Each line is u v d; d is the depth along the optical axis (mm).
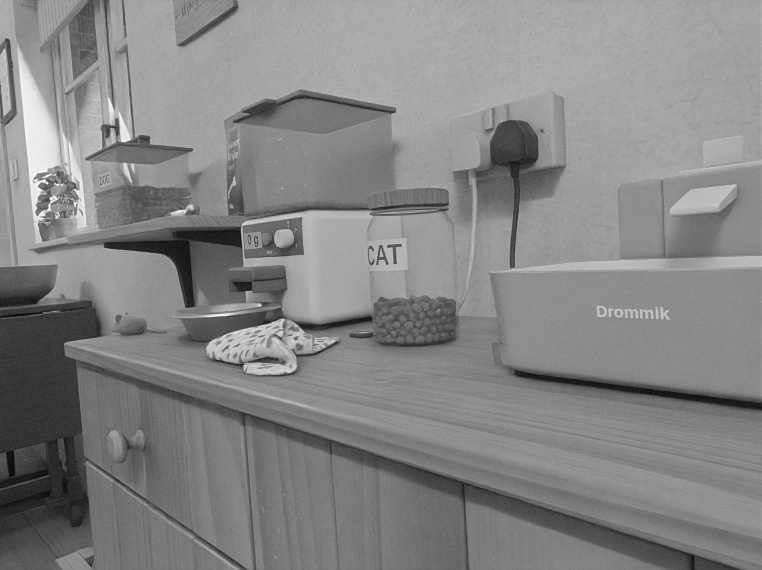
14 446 1680
